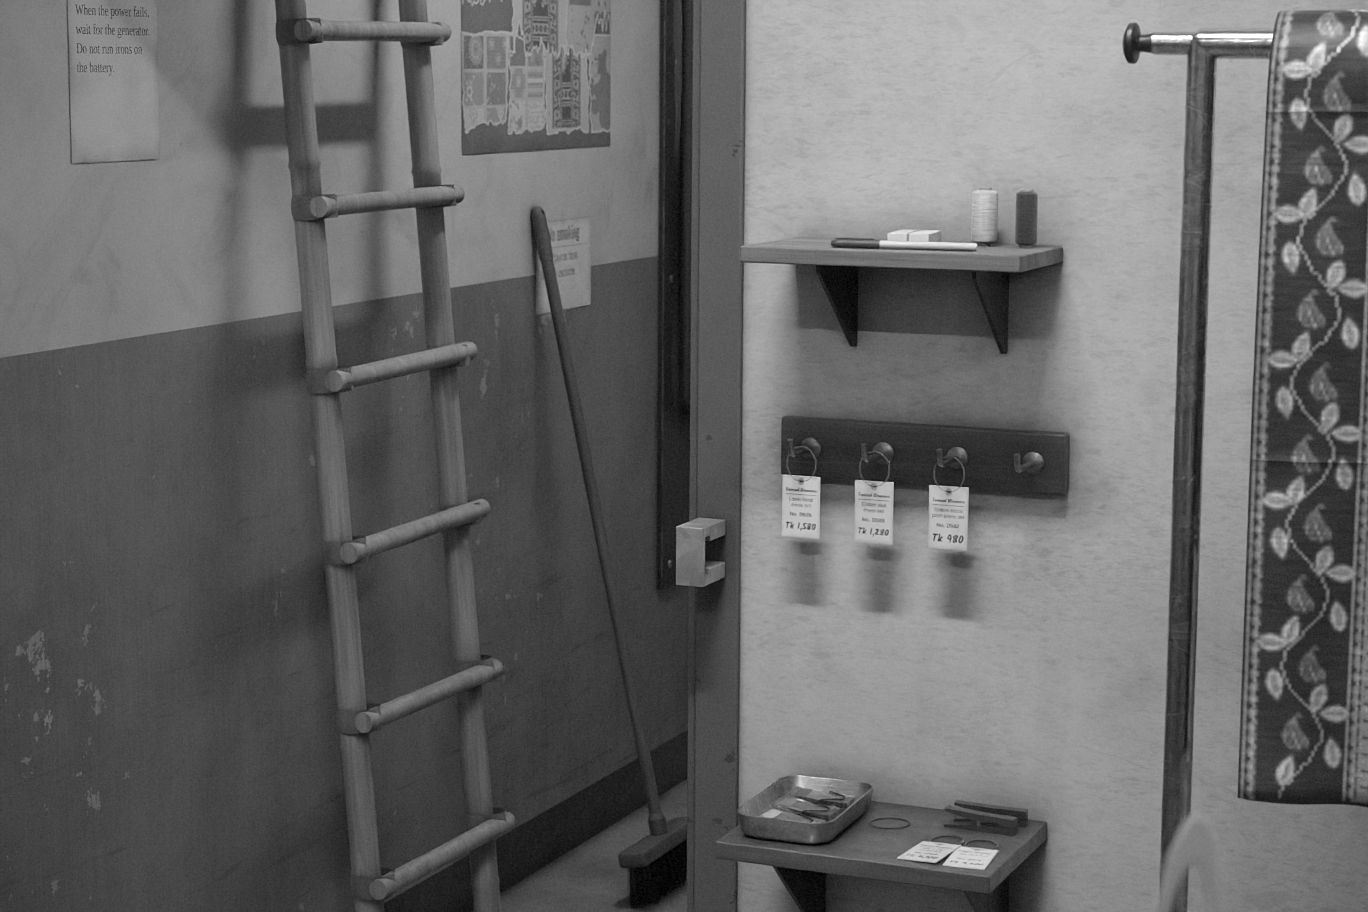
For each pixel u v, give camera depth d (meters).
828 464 2.677
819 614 2.719
